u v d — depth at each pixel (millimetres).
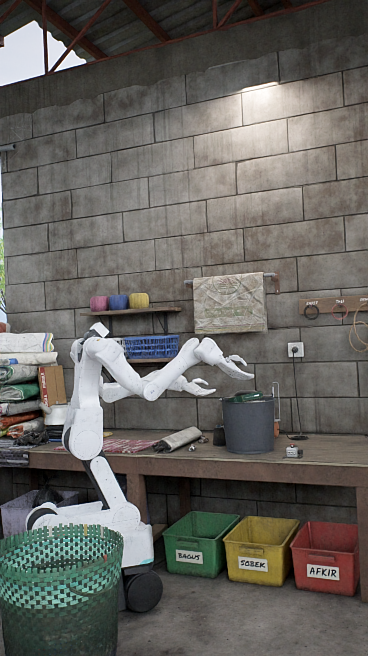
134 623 2567
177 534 3267
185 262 3798
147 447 3262
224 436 3232
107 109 4030
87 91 4093
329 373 3433
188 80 3790
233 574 2955
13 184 4351
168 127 3845
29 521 2720
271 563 2872
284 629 2456
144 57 3915
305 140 3488
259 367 3602
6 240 4379
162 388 2710
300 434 3353
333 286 3423
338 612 2584
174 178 3830
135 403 3946
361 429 3361
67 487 4164
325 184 3441
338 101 3411
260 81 3599
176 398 3822
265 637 2398
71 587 1996
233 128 3672
